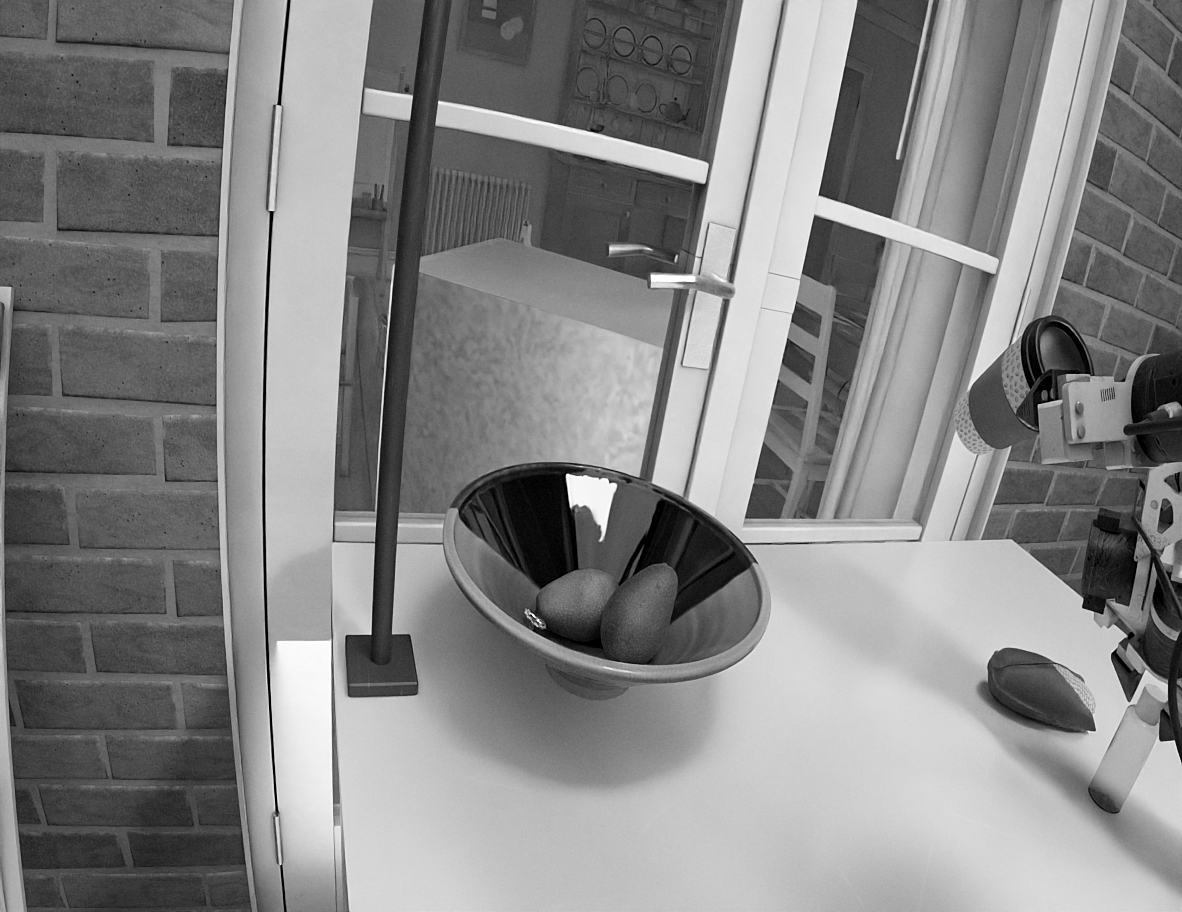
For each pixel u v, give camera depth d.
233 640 0.838
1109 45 1.007
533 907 0.443
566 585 0.643
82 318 0.623
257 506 0.793
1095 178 1.083
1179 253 1.266
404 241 0.473
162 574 0.744
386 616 0.569
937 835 0.566
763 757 0.614
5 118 0.529
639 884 0.477
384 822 0.469
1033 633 0.914
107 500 0.692
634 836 0.513
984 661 0.826
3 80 0.517
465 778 0.522
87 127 0.566
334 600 0.656
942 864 0.539
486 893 0.443
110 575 0.718
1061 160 1.078
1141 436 0.358
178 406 0.694
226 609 0.788
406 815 0.479
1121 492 1.477
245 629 0.839
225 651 0.809
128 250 0.621
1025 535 1.357
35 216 0.571
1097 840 0.585
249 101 0.643
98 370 0.644
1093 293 1.189
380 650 0.577
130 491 0.700
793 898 0.490
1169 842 0.593
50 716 0.741
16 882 0.568
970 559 1.079
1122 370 1.309
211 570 0.766
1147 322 1.294
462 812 0.495
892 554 1.029
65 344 0.621
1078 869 0.551
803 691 0.707
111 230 0.606
